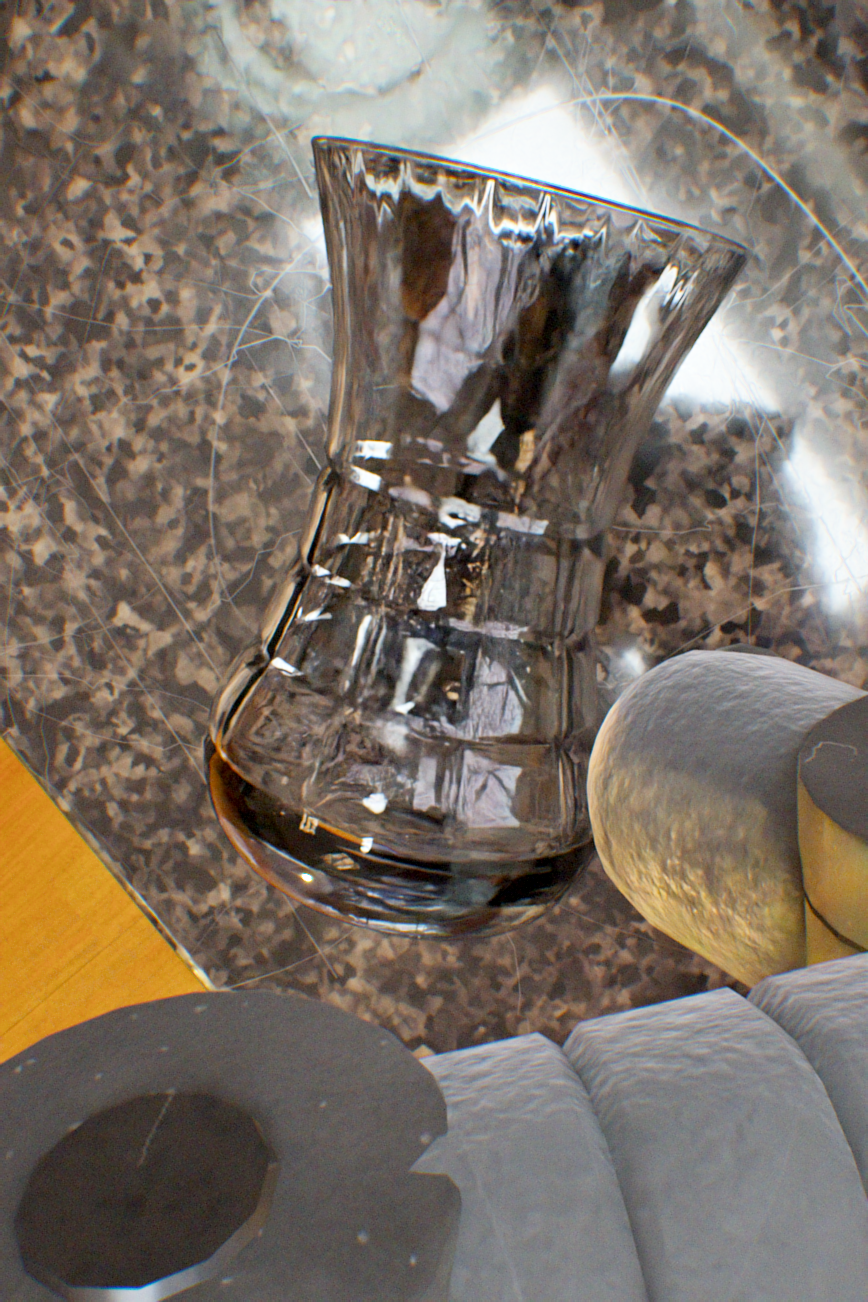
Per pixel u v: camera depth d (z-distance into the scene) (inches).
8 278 7.95
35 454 8.16
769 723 4.11
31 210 7.86
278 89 7.62
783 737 4.04
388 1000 8.73
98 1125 2.04
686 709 4.32
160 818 8.59
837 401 7.75
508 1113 1.99
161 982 43.63
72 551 8.27
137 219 7.83
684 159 7.54
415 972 8.68
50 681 8.45
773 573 7.98
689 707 4.32
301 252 7.80
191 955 8.77
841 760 3.80
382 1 7.48
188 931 8.74
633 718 4.46
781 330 7.69
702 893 4.13
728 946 4.12
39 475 8.19
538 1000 8.65
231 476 8.10
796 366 7.73
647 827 4.30
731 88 7.44
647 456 7.90
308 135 7.66
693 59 7.42
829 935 3.71
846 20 7.31
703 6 7.36
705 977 8.54
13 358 8.05
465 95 7.55
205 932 8.73
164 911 8.72
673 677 4.47
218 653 8.33
